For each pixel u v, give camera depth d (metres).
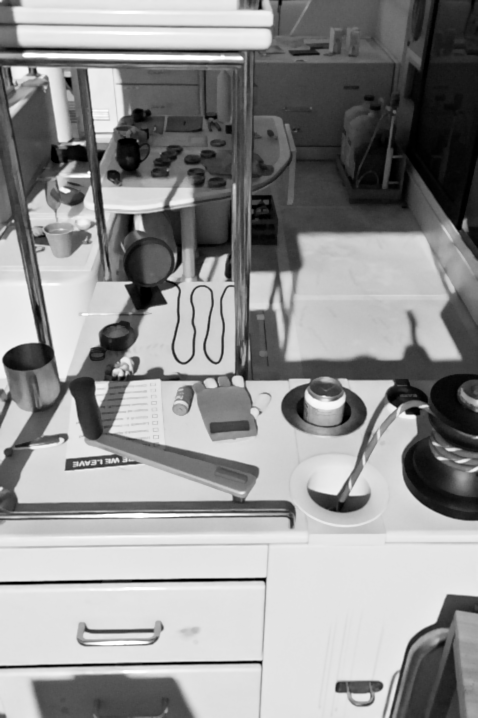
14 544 0.902
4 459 1.016
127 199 2.381
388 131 4.212
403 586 0.971
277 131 3.058
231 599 0.958
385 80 4.600
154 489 0.968
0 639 0.999
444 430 0.895
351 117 4.384
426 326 3.066
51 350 1.110
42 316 1.125
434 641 0.993
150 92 5.034
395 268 3.531
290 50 4.764
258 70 4.545
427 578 0.961
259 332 3.014
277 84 4.598
